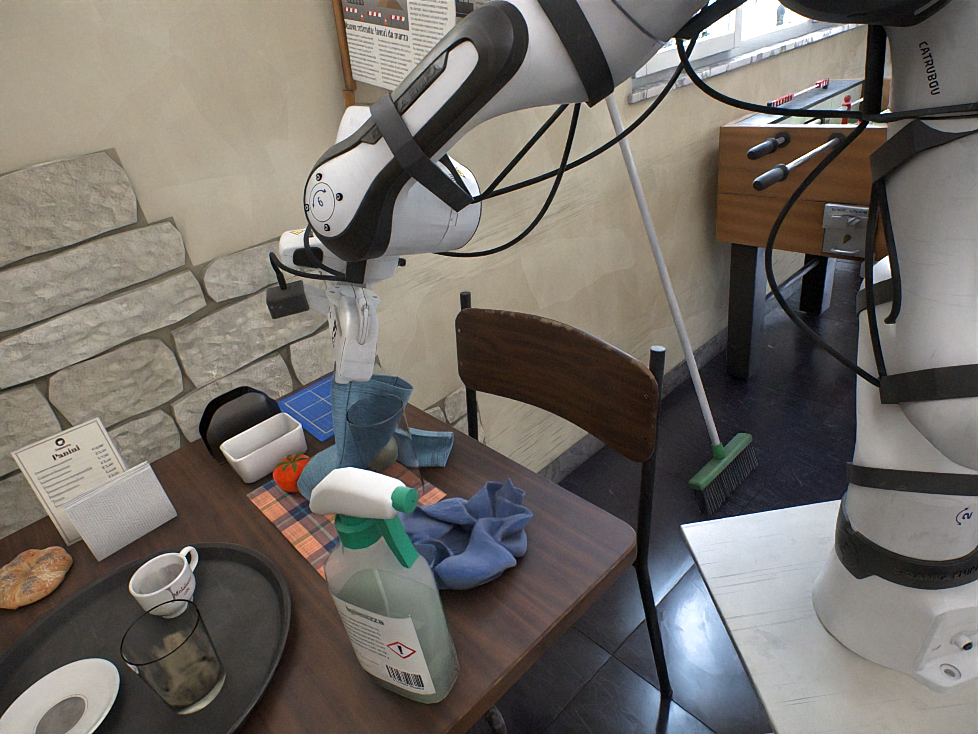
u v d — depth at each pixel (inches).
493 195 23.16
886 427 21.79
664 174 72.61
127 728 22.98
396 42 36.89
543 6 16.78
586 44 17.03
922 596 22.38
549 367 42.23
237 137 39.51
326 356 47.93
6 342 34.05
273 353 45.22
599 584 25.87
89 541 30.88
